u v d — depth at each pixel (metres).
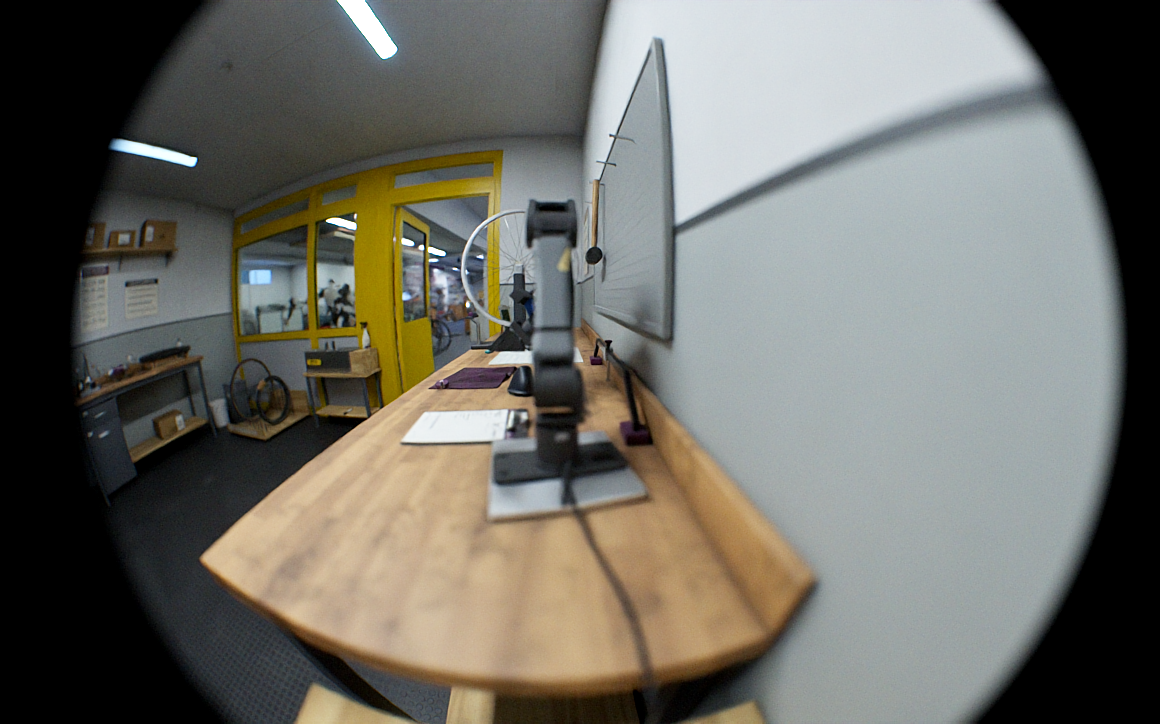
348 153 1.897
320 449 1.870
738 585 0.217
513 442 0.492
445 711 0.437
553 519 0.327
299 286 7.615
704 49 0.260
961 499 0.065
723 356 0.320
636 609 0.205
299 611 0.123
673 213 0.445
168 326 1.030
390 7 0.614
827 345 0.172
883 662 0.065
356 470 0.371
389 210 2.265
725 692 0.209
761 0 0.136
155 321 0.825
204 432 1.450
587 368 1.069
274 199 1.967
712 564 0.249
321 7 0.390
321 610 0.137
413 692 0.469
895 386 0.117
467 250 1.511
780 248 0.214
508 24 0.966
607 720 0.401
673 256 0.459
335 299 3.113
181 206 0.924
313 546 0.205
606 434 0.559
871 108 0.097
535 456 0.419
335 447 0.424
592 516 0.334
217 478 1.015
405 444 0.472
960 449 0.072
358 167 2.116
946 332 0.084
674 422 0.437
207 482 0.914
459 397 0.744
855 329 0.147
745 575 0.211
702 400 0.373
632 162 0.615
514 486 0.369
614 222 0.868
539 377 0.395
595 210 1.045
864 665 0.077
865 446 0.135
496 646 0.161
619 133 0.734
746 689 0.177
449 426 0.559
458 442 0.499
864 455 0.135
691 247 0.390
